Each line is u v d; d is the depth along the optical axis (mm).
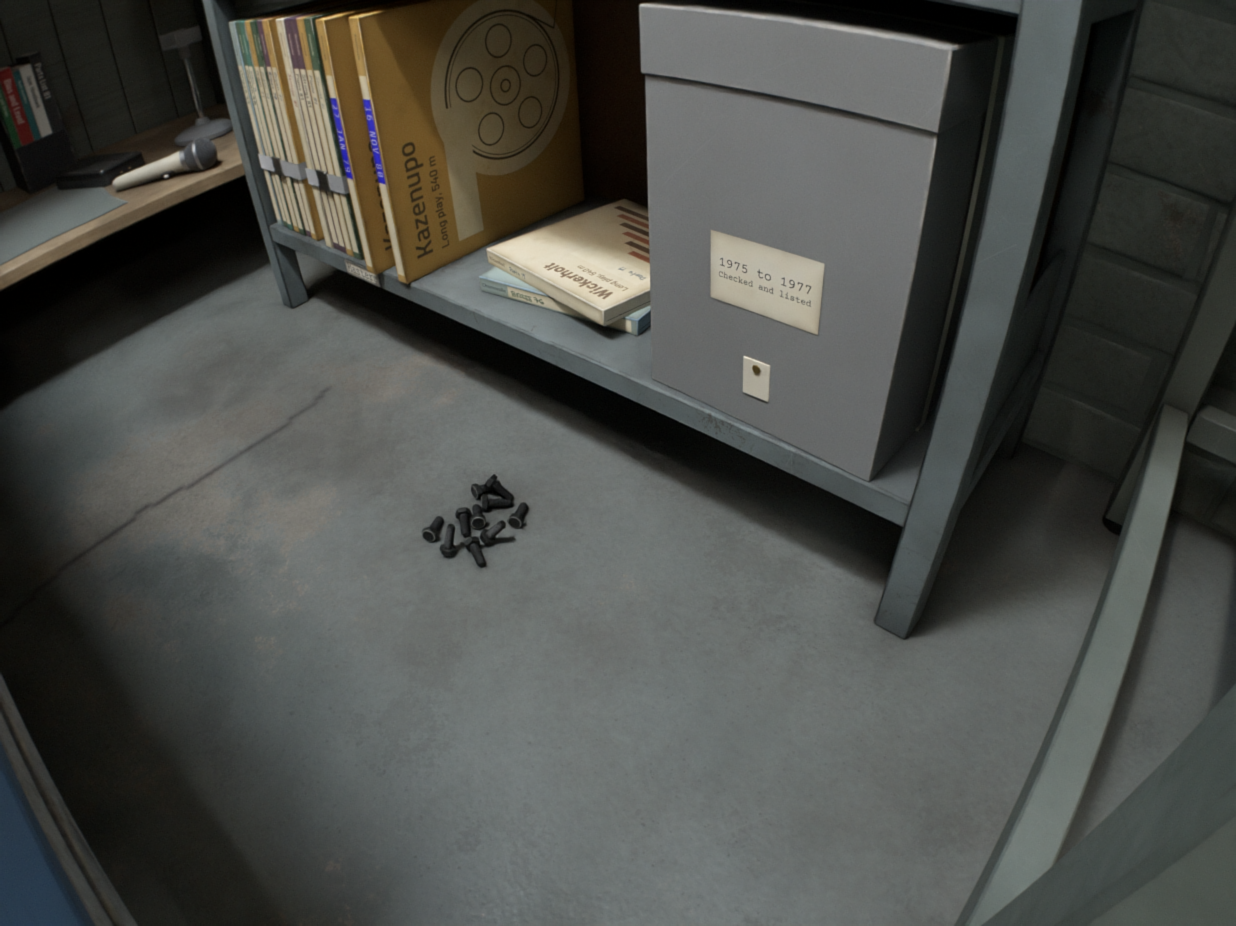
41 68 930
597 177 896
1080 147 510
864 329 441
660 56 425
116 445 772
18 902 191
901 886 414
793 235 439
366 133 680
